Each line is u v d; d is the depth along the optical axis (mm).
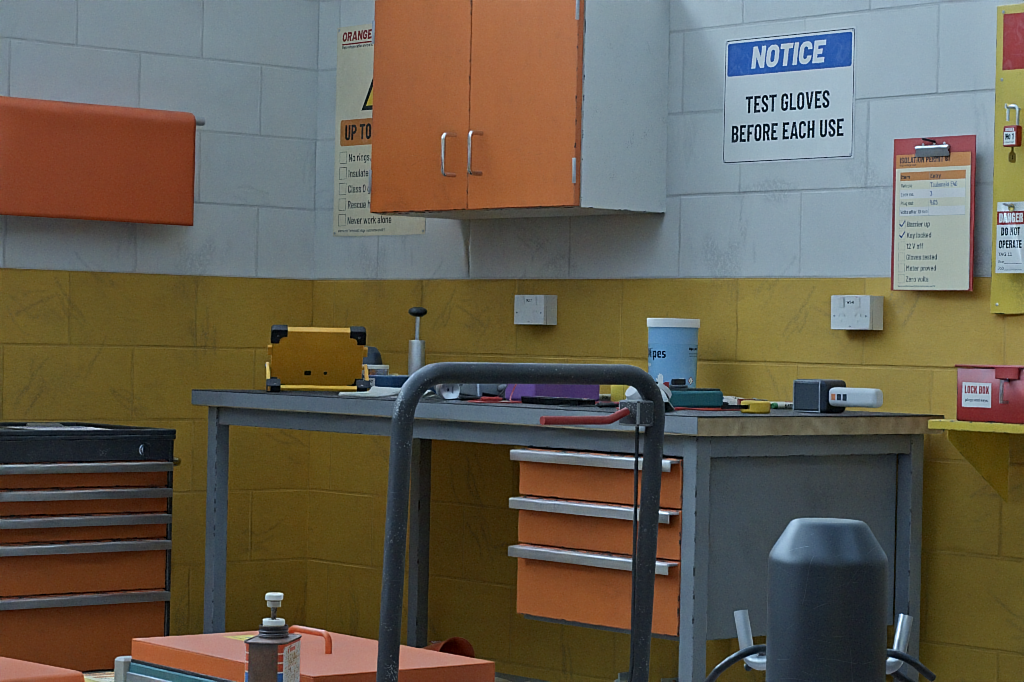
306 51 7395
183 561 7148
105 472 6331
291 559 7386
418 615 6872
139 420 7049
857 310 5779
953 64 5641
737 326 6127
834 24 5909
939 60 5671
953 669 5612
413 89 6601
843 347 5871
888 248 5774
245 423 6358
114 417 6997
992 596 5534
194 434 7166
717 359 6176
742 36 6131
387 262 7161
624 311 6426
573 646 6549
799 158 5982
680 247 6279
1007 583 5504
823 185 5926
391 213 6698
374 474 7189
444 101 6504
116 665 3911
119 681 3903
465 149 6438
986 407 5289
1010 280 5494
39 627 6251
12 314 6791
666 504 5216
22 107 6683
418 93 6585
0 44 6756
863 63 5839
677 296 6284
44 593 6259
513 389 5929
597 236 6507
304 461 7411
